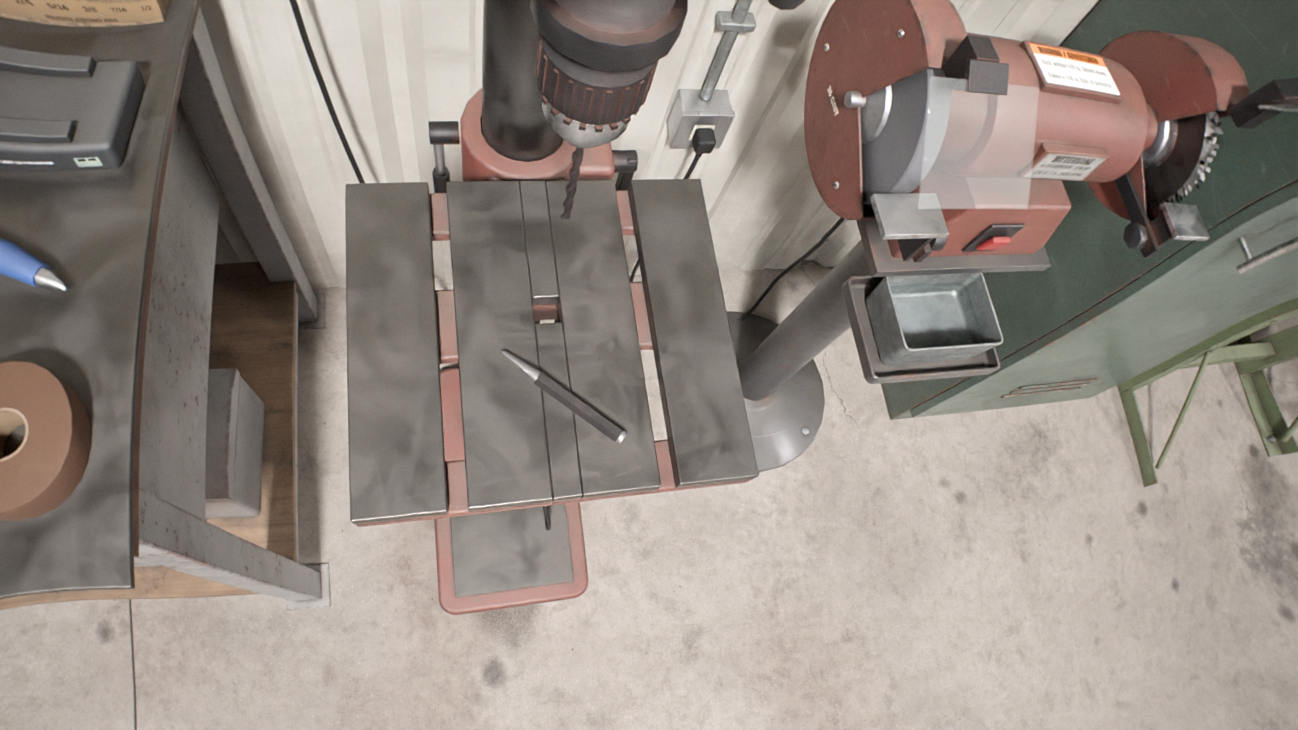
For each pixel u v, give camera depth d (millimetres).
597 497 560
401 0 913
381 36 965
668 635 1462
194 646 1281
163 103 670
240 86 970
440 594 1362
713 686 1445
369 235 579
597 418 552
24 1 654
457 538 1397
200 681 1261
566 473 544
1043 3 1037
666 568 1507
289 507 1223
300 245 1391
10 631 1215
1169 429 1893
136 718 1211
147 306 642
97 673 1219
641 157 1284
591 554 1487
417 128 1152
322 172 1192
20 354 563
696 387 588
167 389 822
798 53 1107
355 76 1000
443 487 524
